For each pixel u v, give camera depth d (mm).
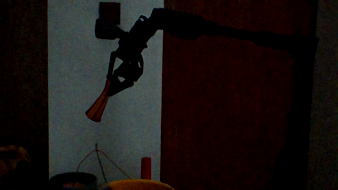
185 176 2236
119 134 1830
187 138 2214
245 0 2216
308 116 2411
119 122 1823
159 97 1862
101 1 1741
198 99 2206
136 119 1844
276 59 2309
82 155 1794
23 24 1132
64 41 1718
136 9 1785
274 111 2344
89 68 1759
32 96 1160
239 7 2211
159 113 1871
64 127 1758
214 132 2254
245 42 2244
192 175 2247
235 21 2214
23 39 1137
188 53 2160
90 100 1776
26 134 1168
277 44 973
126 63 1000
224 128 2268
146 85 1838
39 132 1177
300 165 2435
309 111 2409
